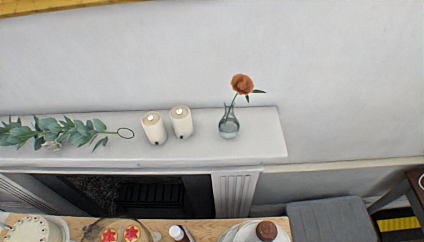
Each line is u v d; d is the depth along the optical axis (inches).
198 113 30.06
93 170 35.28
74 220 39.97
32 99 28.82
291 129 34.74
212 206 57.92
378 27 21.43
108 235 33.11
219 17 21.02
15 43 22.12
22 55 23.34
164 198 73.24
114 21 20.96
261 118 29.15
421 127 34.97
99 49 23.32
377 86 27.80
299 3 19.87
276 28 21.89
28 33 21.33
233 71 26.08
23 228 28.54
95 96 28.73
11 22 20.27
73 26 21.10
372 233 46.12
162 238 37.97
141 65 25.17
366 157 42.33
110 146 27.10
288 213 50.31
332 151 40.12
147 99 29.37
